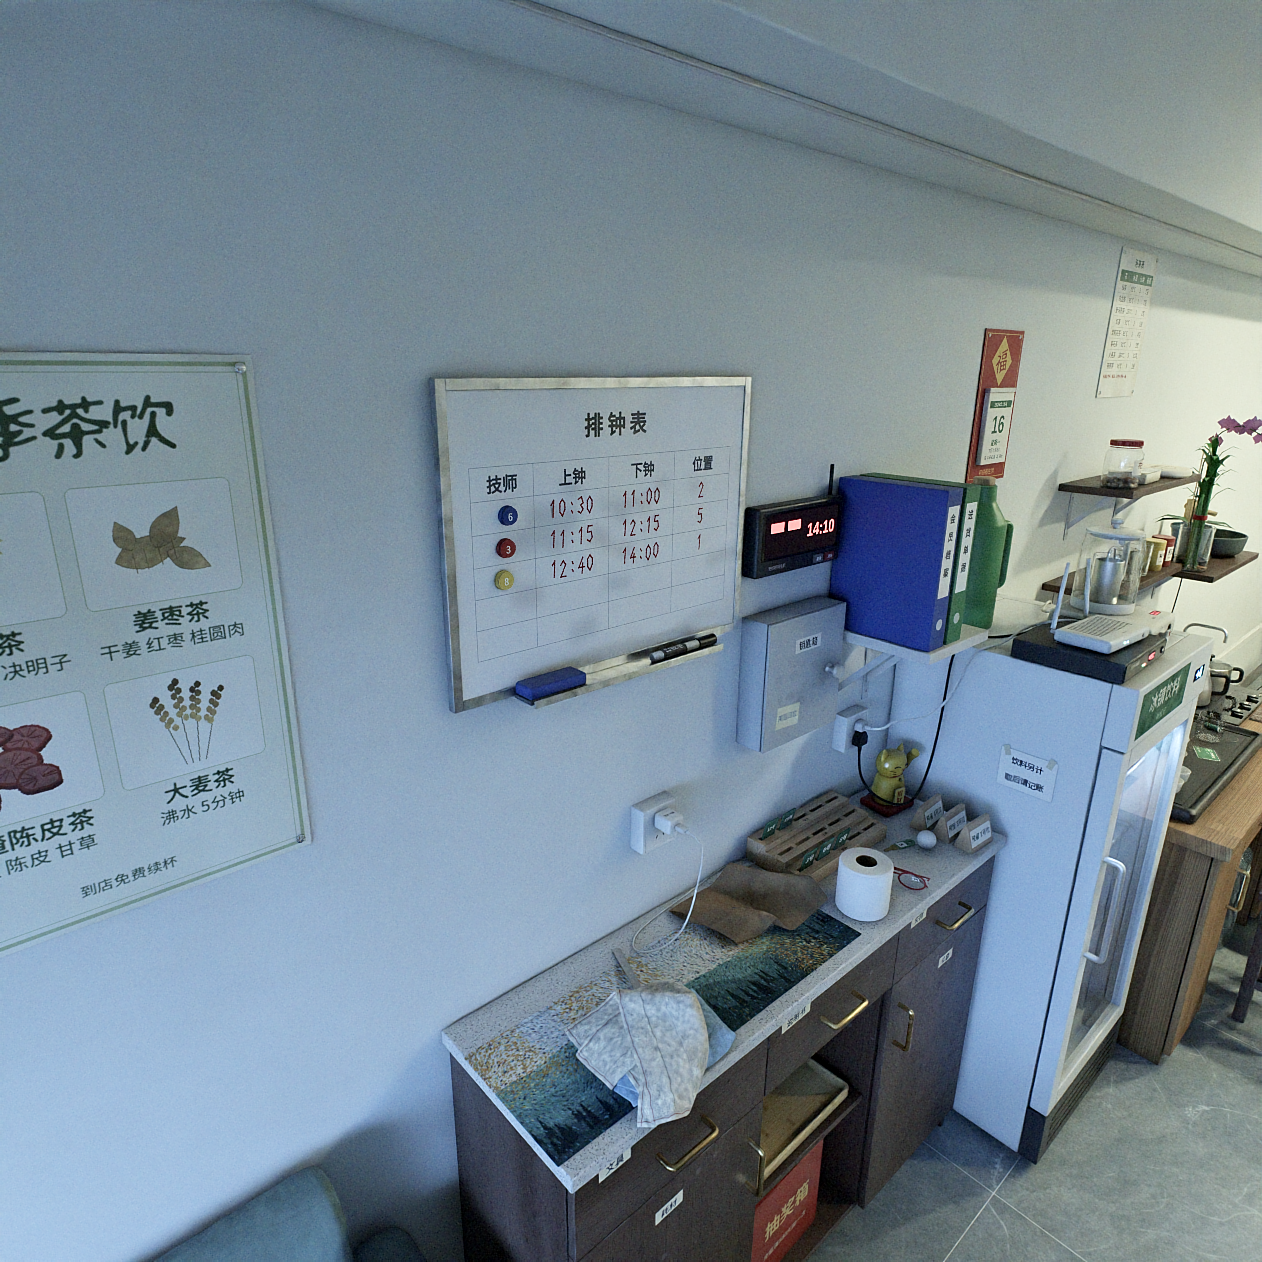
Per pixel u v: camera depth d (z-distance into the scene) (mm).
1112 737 1651
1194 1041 2373
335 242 915
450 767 1187
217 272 845
